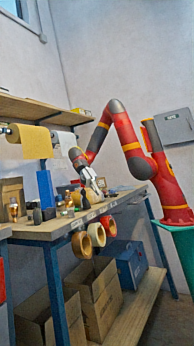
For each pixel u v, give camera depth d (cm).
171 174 129.2
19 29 253.0
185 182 197.2
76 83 288.3
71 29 307.9
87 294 124.3
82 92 280.3
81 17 300.2
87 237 101.1
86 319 123.0
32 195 184.3
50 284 84.6
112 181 238.3
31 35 270.2
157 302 179.8
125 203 159.8
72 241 97.6
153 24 237.2
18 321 103.3
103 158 248.8
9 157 178.0
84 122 255.7
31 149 126.3
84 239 102.2
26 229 96.7
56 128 246.5
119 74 252.7
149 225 209.6
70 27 309.6
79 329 109.3
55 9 333.8
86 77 280.0
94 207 125.7
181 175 199.9
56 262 87.4
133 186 204.2
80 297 126.6
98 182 227.3
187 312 164.2
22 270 153.5
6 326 76.4
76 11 307.4
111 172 240.5
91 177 119.2
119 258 167.4
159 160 132.8
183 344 137.1
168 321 157.9
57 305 81.5
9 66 216.3
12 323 80.2
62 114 209.4
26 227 100.6
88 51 284.3
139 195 188.3
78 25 301.3
